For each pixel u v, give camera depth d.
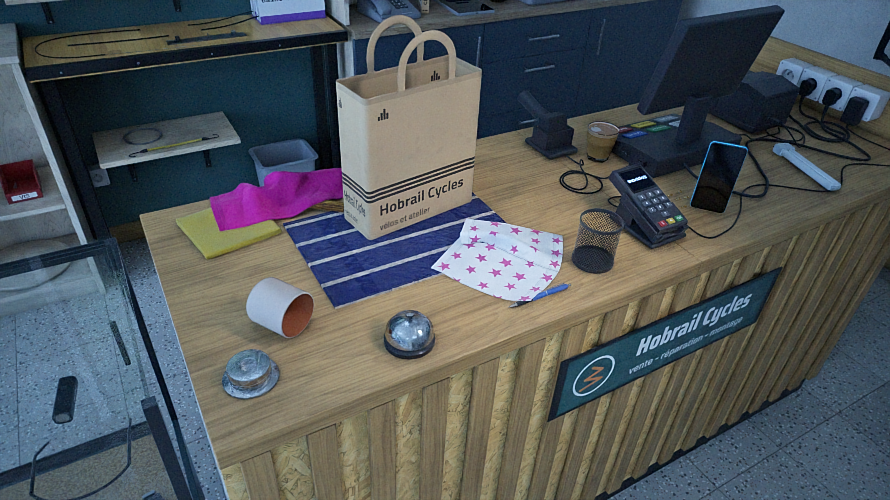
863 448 1.997
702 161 1.543
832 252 1.583
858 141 1.702
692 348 1.435
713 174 1.324
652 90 1.394
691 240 1.280
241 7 2.418
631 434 1.549
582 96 3.135
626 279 1.165
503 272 1.162
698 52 1.354
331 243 1.208
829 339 1.980
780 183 1.492
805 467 1.929
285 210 1.292
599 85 3.153
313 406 0.895
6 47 1.898
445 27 2.508
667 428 1.705
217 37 2.202
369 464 1.056
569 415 1.350
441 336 1.021
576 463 1.473
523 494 1.459
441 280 1.138
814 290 1.655
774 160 1.588
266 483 0.920
